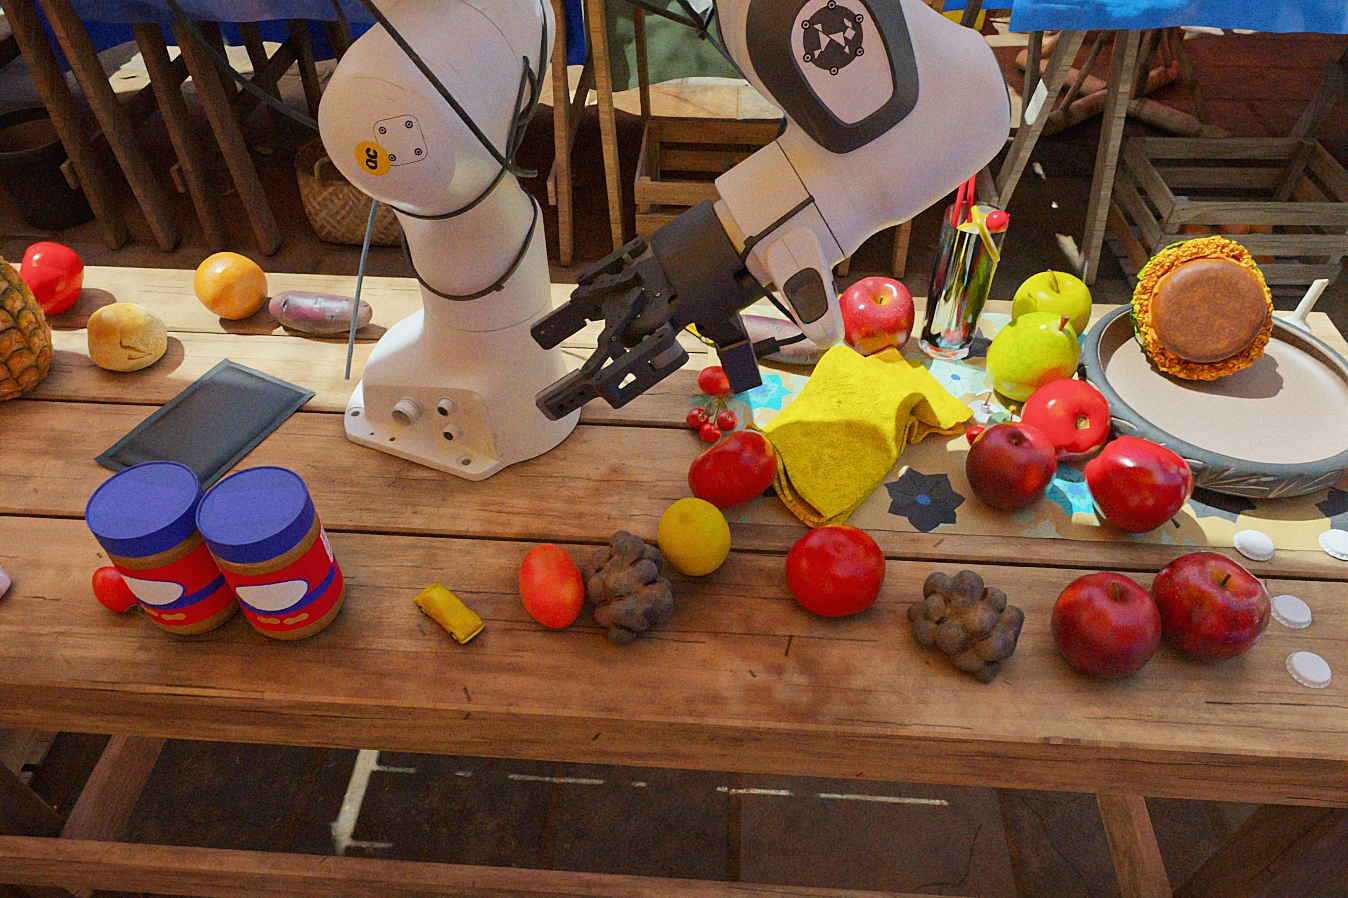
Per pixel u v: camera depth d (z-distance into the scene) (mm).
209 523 653
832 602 718
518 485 849
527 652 726
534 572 723
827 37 511
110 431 898
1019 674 713
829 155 558
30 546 799
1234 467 799
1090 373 887
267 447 883
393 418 844
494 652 726
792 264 575
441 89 570
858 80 521
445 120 590
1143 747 673
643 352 578
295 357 976
